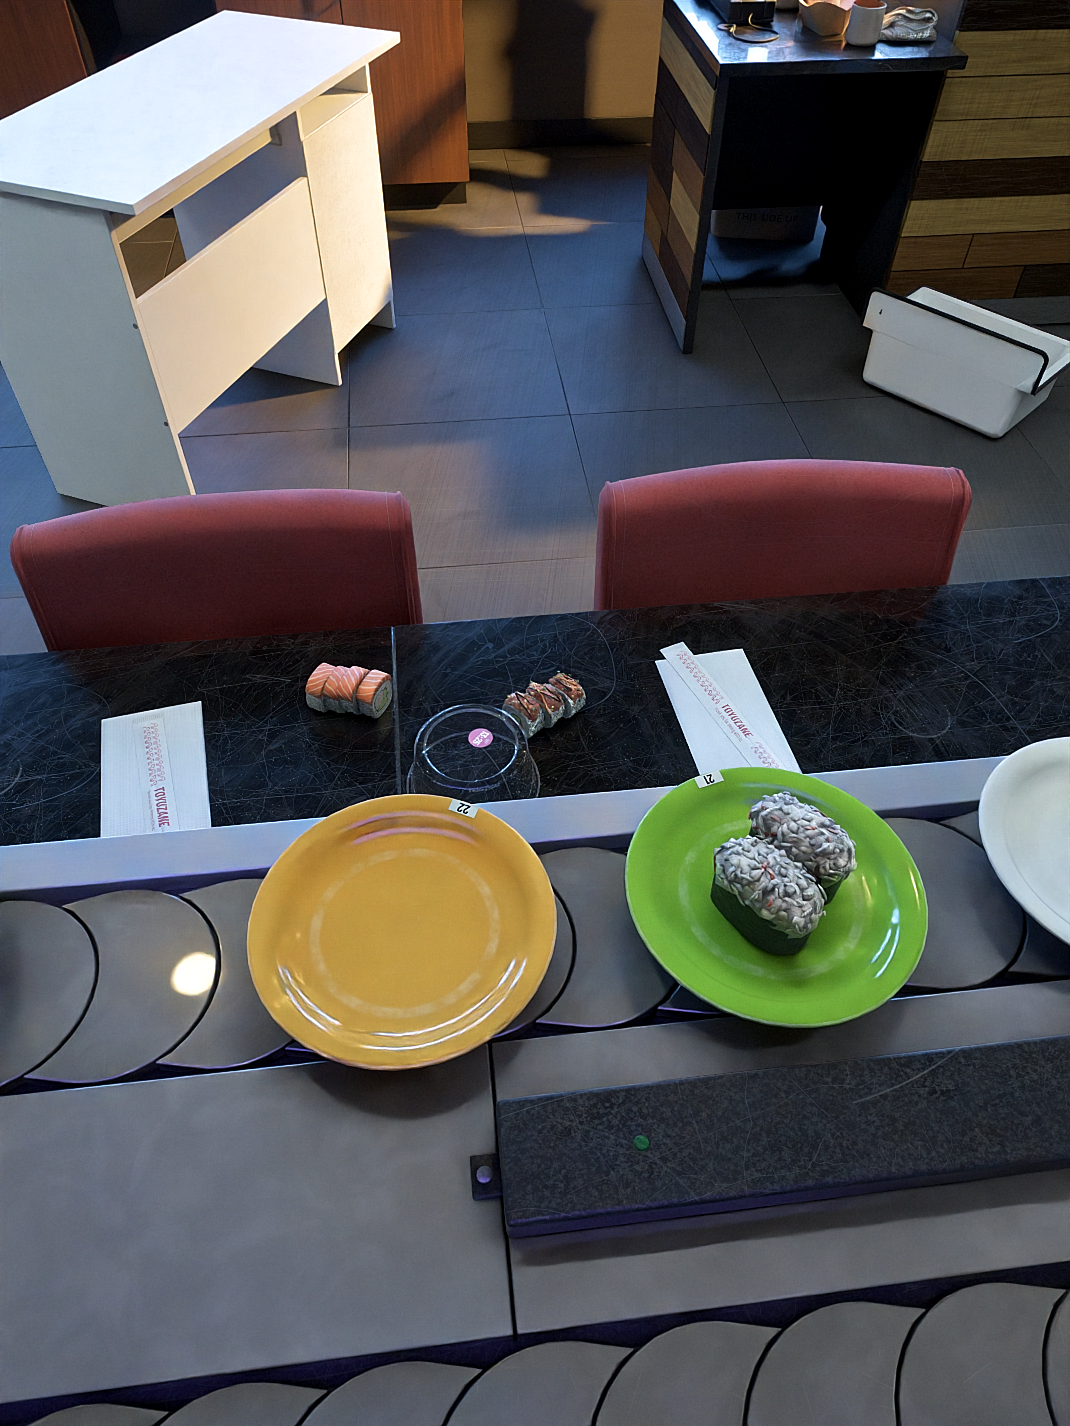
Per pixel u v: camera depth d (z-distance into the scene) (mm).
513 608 2205
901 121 2720
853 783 568
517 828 546
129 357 2046
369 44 2373
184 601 1137
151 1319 391
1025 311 3002
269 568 1128
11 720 1026
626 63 3795
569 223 3516
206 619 1157
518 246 3390
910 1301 409
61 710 1036
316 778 980
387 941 483
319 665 1021
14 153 1915
